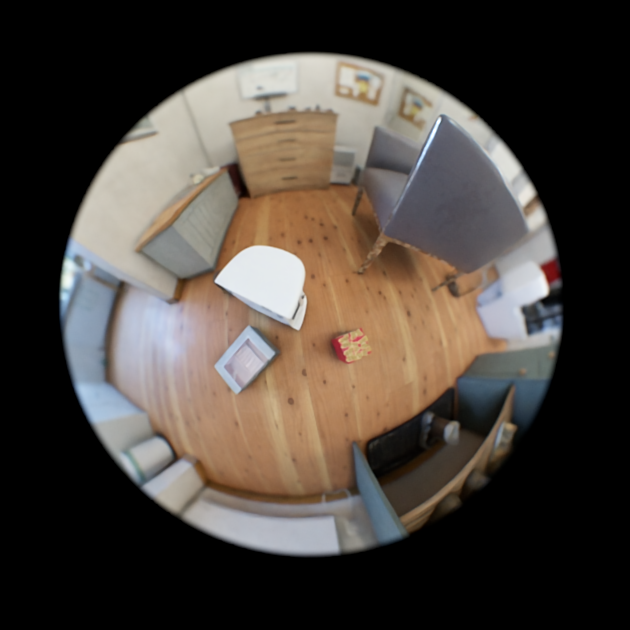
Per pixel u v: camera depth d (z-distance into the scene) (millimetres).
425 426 313
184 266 504
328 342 535
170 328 517
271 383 468
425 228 274
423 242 330
